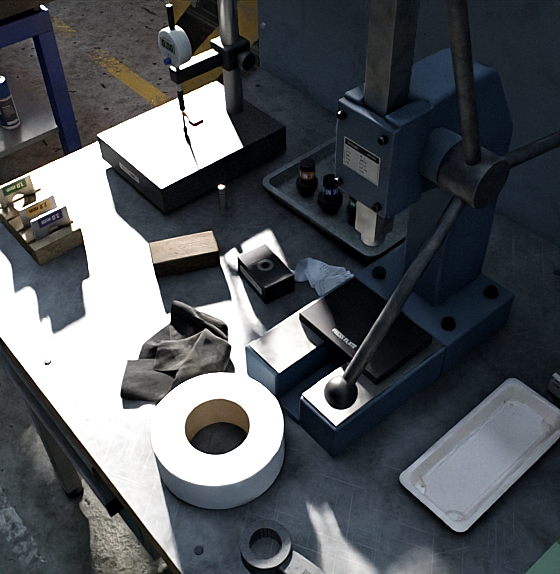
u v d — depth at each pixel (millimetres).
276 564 797
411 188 770
